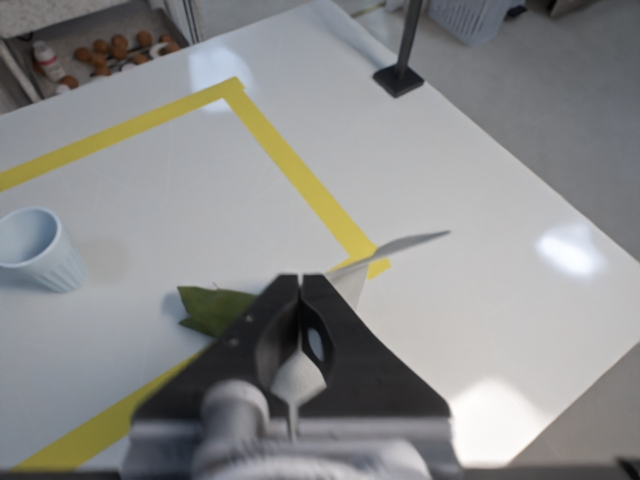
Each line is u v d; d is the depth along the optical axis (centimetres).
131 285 50.7
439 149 63.0
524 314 50.2
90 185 58.0
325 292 17.0
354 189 58.8
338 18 78.9
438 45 192.7
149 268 51.9
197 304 45.2
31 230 46.3
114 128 63.4
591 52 193.2
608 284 52.5
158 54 117.5
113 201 56.7
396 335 48.4
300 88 68.9
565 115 171.9
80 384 44.8
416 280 52.0
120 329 47.9
